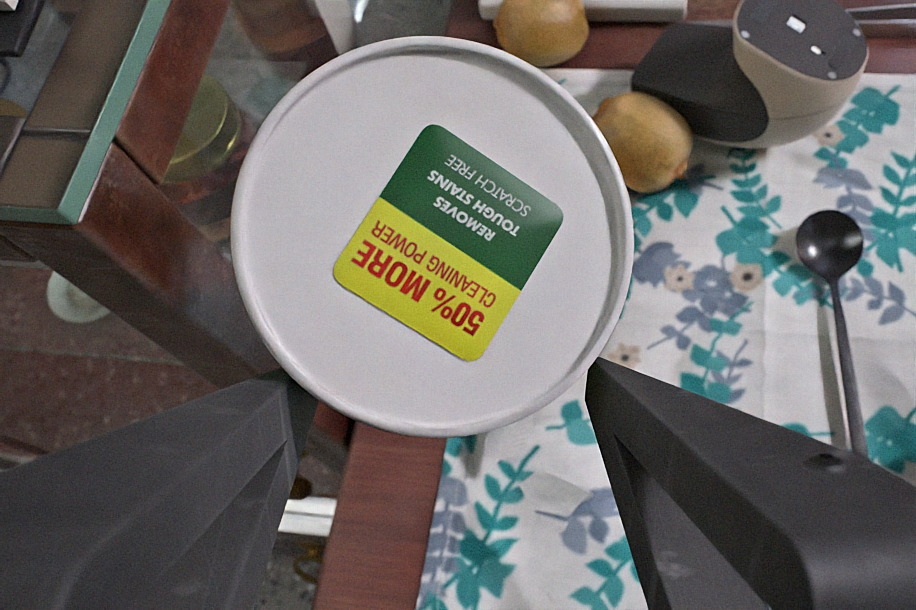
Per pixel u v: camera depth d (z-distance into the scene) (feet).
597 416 0.463
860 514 0.261
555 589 1.182
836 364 1.281
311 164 0.416
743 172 1.456
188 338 0.929
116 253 0.750
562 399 1.308
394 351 0.423
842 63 1.261
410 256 0.425
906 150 1.438
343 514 1.269
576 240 0.449
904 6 1.536
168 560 0.280
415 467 1.289
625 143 1.351
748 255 1.383
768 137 1.350
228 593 0.350
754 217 1.413
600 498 1.232
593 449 1.266
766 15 1.268
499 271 0.437
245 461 0.353
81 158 0.695
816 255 1.359
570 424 1.288
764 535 0.264
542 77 0.439
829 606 0.235
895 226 1.376
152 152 0.790
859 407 1.224
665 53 1.444
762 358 1.298
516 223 0.440
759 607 0.362
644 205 1.450
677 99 1.389
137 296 0.828
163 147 0.807
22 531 0.240
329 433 1.283
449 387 0.429
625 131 1.349
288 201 0.412
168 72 0.807
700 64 1.397
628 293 1.377
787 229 1.397
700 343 1.323
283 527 2.600
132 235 0.769
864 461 0.306
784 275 1.358
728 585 0.369
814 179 1.434
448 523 1.241
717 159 1.475
